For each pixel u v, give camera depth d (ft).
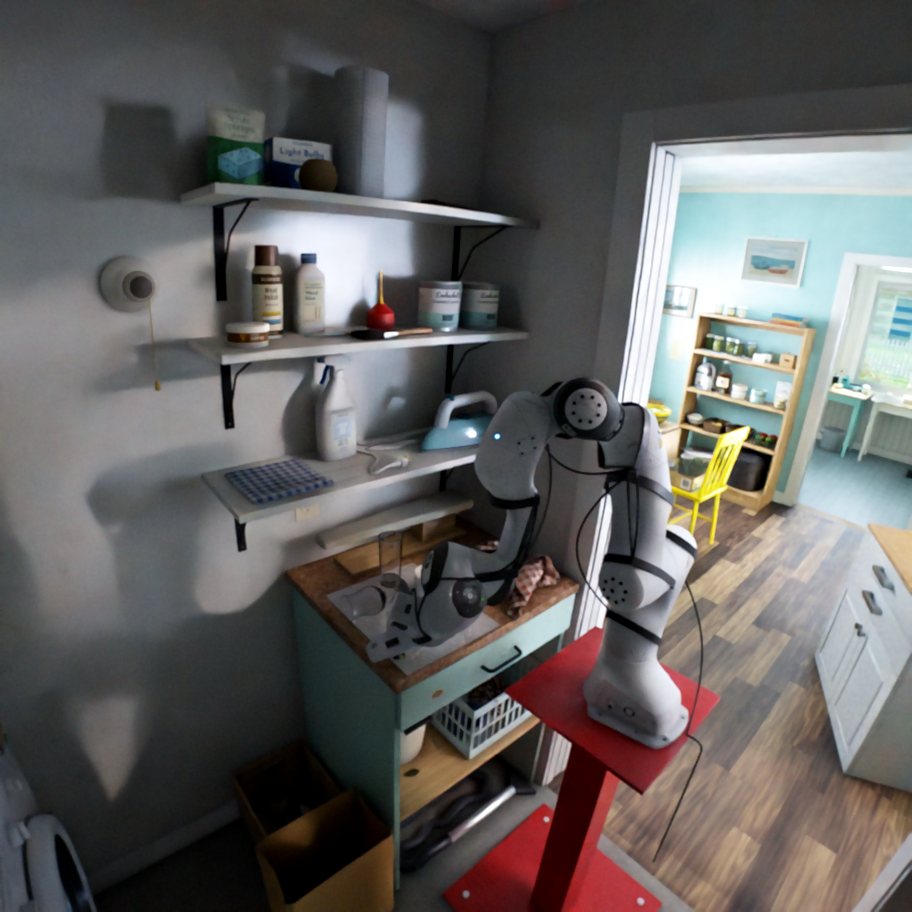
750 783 5.774
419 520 5.031
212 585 4.236
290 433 4.332
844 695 6.473
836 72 2.590
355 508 5.028
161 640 4.050
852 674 6.448
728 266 13.861
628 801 5.578
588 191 4.004
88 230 2.928
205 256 3.454
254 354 3.137
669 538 3.077
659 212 3.744
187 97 3.039
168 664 4.148
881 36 2.389
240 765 4.978
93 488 3.396
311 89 3.537
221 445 3.956
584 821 3.739
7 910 2.079
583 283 4.226
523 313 4.772
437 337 4.059
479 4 3.815
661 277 4.015
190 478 3.860
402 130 4.125
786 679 7.486
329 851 4.402
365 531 4.686
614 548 2.976
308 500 3.641
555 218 4.295
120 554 3.646
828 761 6.034
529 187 4.426
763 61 2.856
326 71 3.559
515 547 3.271
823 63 2.625
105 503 3.478
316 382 4.353
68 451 3.222
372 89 3.305
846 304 11.838
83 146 2.762
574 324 4.376
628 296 3.888
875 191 10.795
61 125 2.653
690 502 13.722
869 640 6.219
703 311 14.687
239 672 4.661
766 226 12.862
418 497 5.543
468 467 5.762
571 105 3.935
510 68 4.289
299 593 4.518
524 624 4.358
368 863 3.823
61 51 2.528
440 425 4.615
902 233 10.611
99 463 3.380
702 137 3.205
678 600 9.468
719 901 4.491
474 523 5.863
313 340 3.624
